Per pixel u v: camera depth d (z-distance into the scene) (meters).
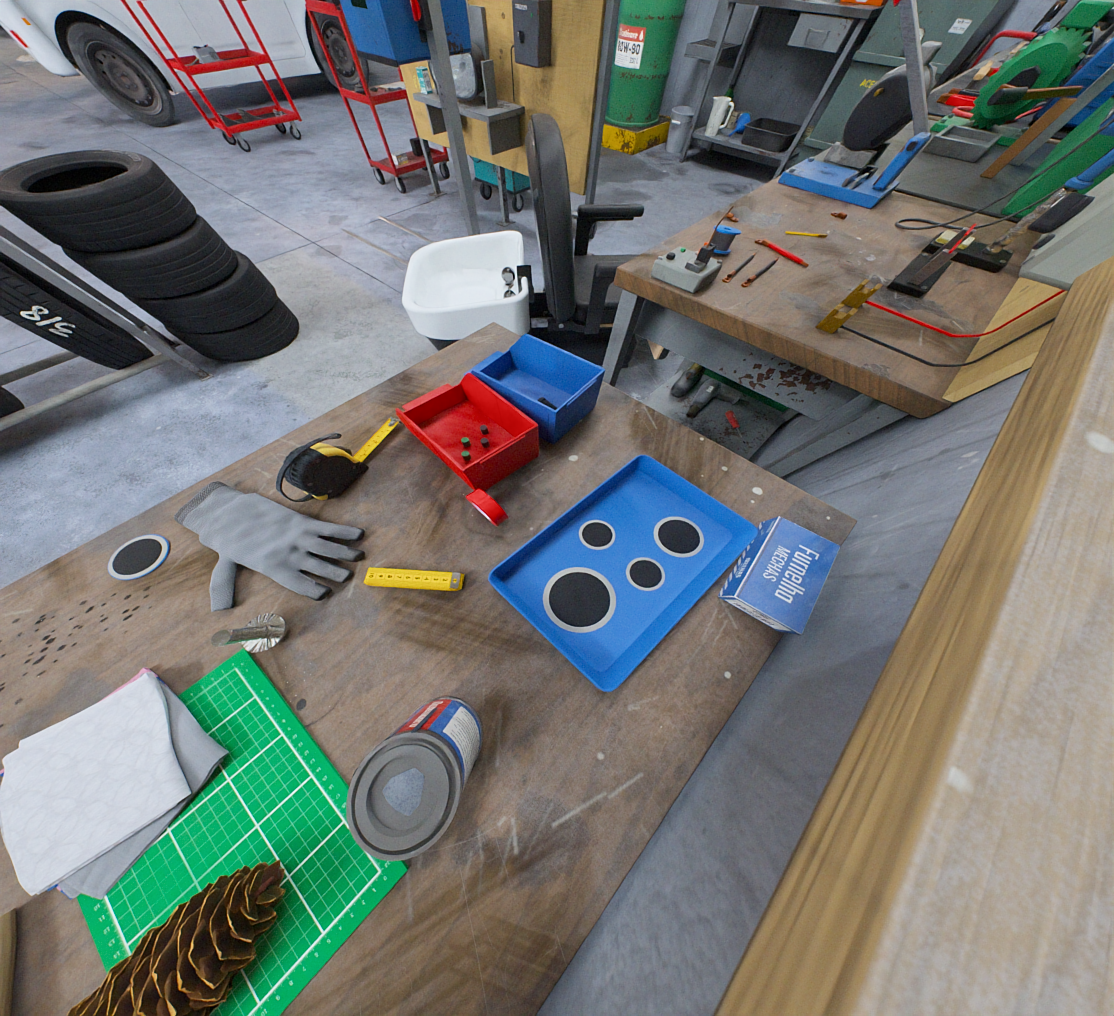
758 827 0.191
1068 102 0.621
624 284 0.560
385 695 0.268
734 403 1.255
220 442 1.398
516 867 0.221
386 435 0.394
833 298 0.507
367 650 0.283
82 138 3.022
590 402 0.390
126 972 0.165
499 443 0.386
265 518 0.323
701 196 2.592
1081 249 0.280
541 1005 0.195
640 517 0.342
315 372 1.606
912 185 0.711
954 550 0.085
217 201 2.456
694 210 2.476
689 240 0.587
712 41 2.555
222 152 2.903
